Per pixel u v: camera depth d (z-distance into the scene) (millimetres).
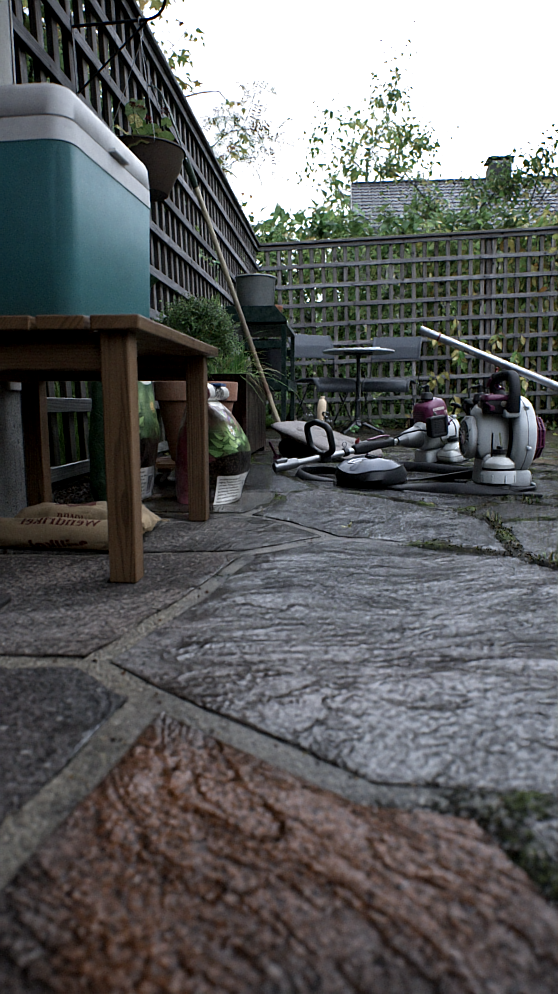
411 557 1254
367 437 5396
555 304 6793
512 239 7373
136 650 786
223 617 907
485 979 339
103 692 668
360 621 890
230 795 498
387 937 365
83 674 712
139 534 1072
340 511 1773
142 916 380
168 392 2208
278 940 363
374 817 472
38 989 333
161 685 692
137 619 889
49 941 362
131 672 729
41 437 1618
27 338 1025
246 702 652
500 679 707
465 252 7118
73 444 2104
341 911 384
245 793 500
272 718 620
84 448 2205
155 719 618
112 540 1053
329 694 669
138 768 534
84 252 1090
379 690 679
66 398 2002
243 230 6002
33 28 1902
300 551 1304
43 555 1280
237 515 1701
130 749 563
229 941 362
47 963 348
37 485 1637
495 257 6703
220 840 446
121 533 1049
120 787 507
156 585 1053
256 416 3558
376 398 7035
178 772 528
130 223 1283
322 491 2172
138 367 1578
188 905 388
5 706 638
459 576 1121
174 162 2099
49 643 799
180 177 3525
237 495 1944
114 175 1194
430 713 630
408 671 726
